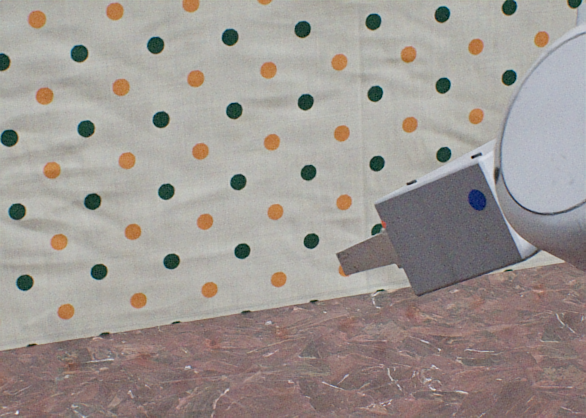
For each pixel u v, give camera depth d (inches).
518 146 23.67
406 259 33.00
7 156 54.35
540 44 59.13
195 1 54.61
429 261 32.56
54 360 55.50
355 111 57.73
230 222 57.64
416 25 57.38
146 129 55.55
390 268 60.24
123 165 55.72
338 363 54.26
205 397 52.14
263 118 56.74
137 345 56.46
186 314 58.28
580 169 22.36
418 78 58.07
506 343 55.25
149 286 57.48
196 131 56.13
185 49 55.05
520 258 30.83
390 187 59.14
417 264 32.83
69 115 54.55
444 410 50.47
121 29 54.14
